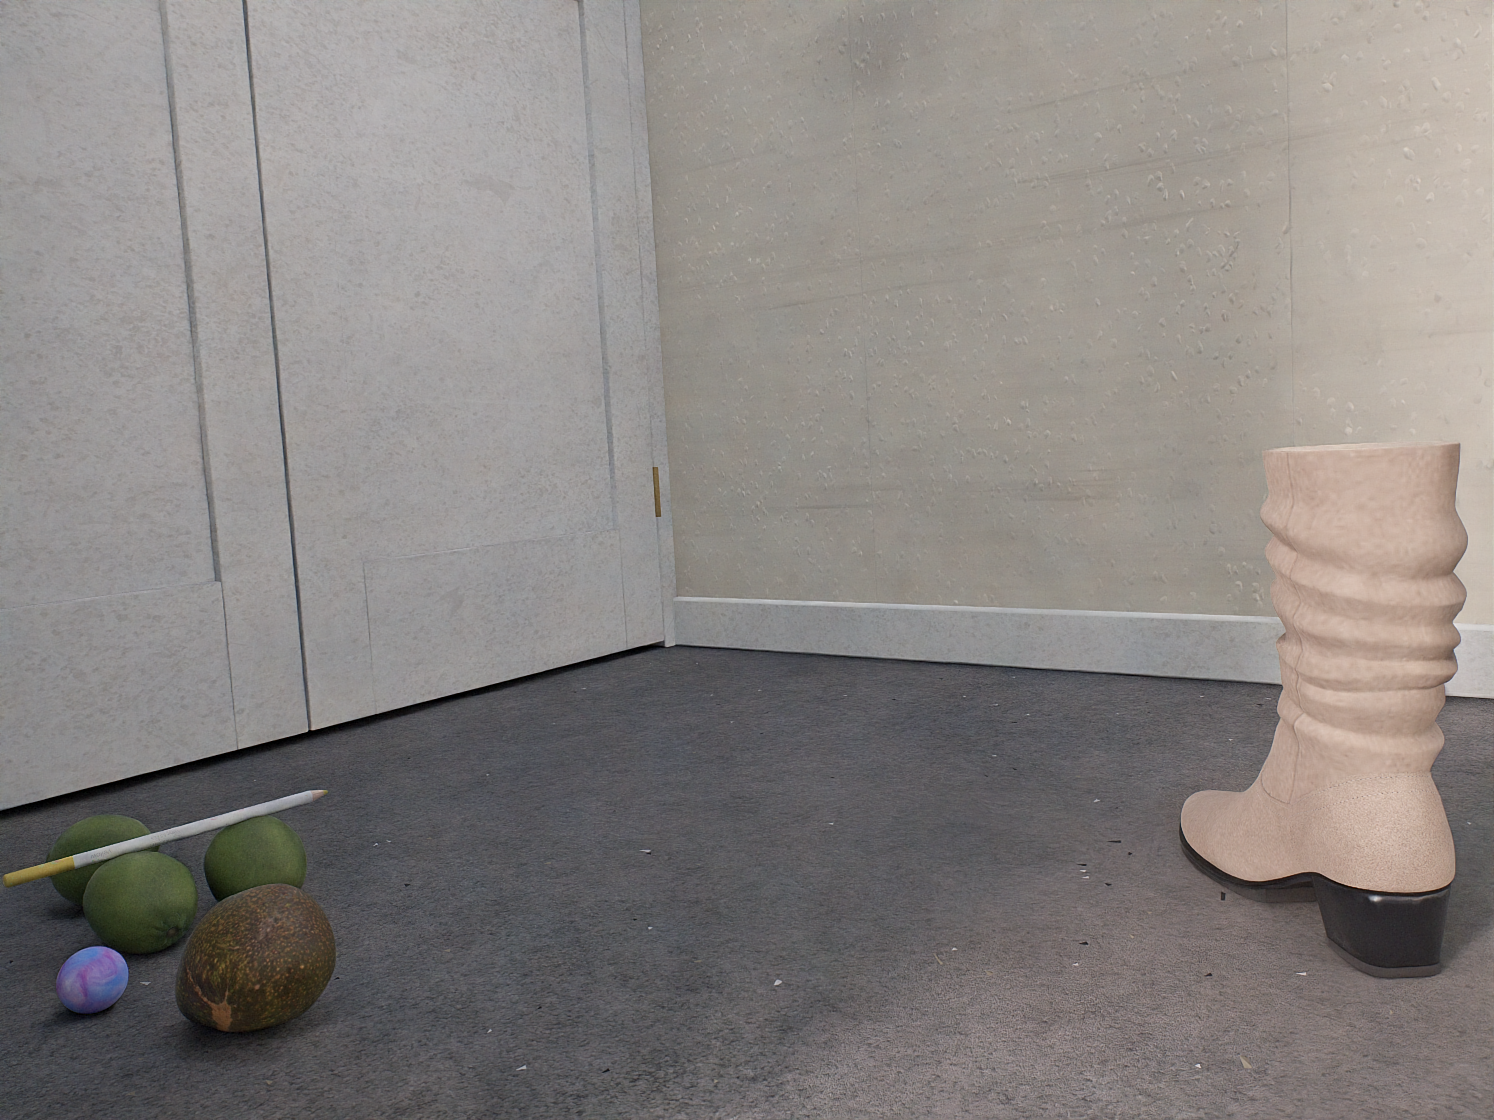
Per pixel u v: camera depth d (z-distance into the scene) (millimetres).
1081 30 1387
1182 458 1371
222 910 620
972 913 741
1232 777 991
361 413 1381
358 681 1366
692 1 1703
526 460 1591
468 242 1509
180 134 1193
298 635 1303
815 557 1679
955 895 771
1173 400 1370
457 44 1493
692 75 1716
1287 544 644
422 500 1452
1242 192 1304
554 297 1632
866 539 1627
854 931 724
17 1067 614
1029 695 1342
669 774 1100
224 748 1234
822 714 1308
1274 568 658
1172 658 1385
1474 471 1204
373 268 1393
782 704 1370
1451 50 1179
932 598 1577
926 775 1049
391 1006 659
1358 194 1239
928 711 1293
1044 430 1464
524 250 1587
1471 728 1099
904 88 1525
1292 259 1282
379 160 1399
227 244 1234
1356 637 608
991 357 1494
